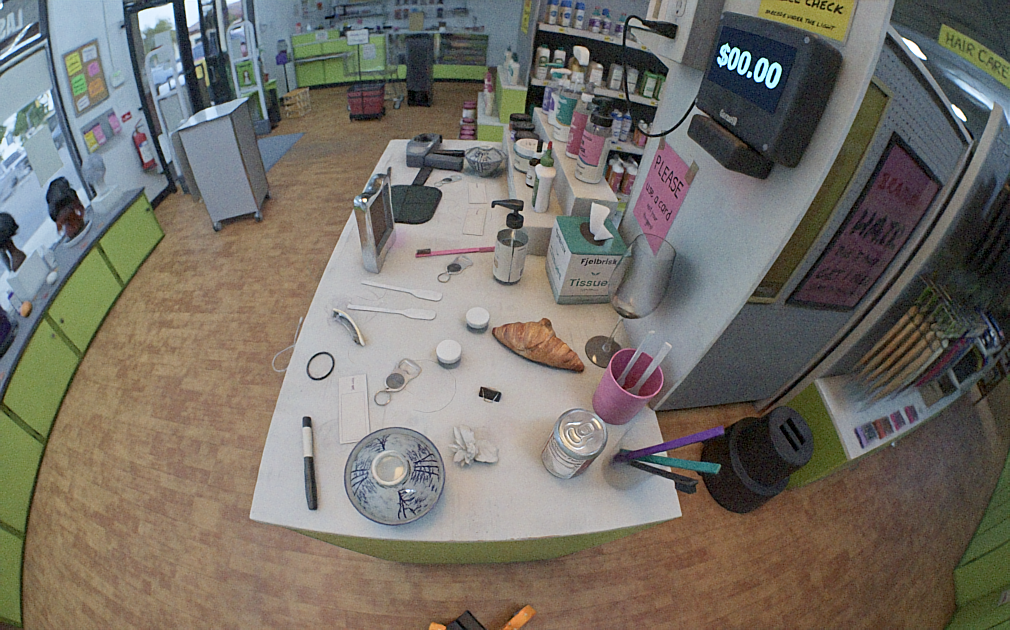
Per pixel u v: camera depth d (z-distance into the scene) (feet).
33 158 2.490
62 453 2.702
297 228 7.176
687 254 1.423
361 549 1.920
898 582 2.565
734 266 1.119
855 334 3.247
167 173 7.650
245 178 6.400
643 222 1.814
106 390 3.801
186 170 5.733
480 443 1.488
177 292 5.548
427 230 2.525
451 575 3.349
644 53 6.257
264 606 2.656
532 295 2.178
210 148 5.508
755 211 0.988
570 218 2.067
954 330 1.904
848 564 3.133
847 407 3.608
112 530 2.438
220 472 3.605
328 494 1.279
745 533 3.747
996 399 5.701
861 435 3.225
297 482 1.285
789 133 0.686
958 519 2.879
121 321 4.818
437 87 16.513
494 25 19.866
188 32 6.653
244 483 3.601
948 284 2.472
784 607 2.914
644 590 3.314
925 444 4.534
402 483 1.133
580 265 1.914
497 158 3.015
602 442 1.275
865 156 1.625
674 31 1.060
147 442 3.523
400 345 1.832
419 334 1.894
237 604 2.560
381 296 2.050
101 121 4.388
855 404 3.650
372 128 11.616
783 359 3.899
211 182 6.061
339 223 7.387
